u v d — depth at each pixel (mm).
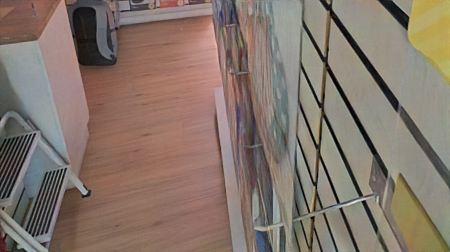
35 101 1731
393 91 465
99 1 2742
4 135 1699
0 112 1696
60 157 1881
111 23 2786
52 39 1798
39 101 1738
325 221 777
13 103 1701
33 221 1584
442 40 141
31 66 1666
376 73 531
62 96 1874
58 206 1652
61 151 1871
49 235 1540
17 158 1578
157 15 3491
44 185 1733
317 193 878
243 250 1624
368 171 554
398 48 446
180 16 3571
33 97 1721
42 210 1627
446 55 139
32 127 1735
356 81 573
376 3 492
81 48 2810
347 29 592
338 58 639
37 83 1703
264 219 489
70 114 1968
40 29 1668
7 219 1419
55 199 1674
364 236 586
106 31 2774
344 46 609
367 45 527
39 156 1841
